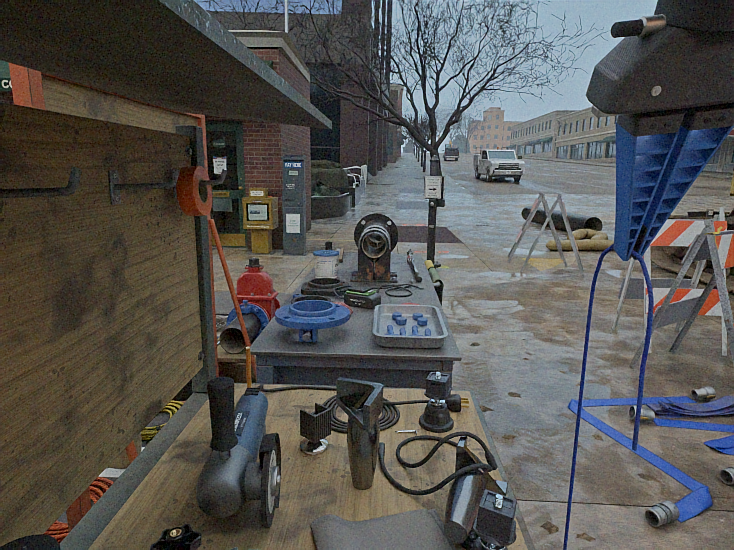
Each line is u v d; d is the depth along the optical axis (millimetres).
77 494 624
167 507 697
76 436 618
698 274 4043
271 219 7708
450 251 8427
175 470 781
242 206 8392
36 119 537
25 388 529
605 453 2402
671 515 1919
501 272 6703
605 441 2509
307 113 717
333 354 1340
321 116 829
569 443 2484
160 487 740
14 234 508
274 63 7799
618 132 333
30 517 543
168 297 865
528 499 2055
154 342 817
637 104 293
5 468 505
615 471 2259
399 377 1419
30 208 530
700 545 1826
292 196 7659
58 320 578
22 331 522
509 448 2429
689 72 283
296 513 686
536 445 2460
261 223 7729
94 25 316
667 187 342
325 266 2237
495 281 6145
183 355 935
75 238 606
